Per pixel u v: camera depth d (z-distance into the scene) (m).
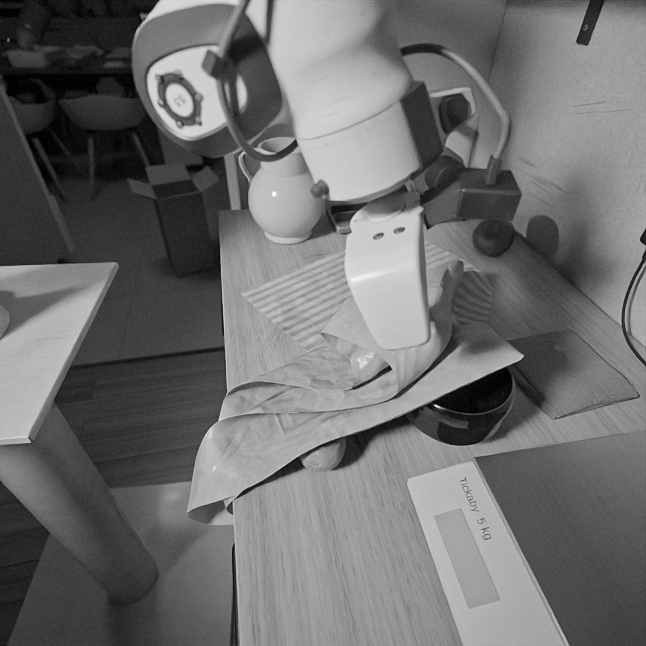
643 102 0.567
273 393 0.510
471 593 0.336
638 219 0.595
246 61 0.240
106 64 2.734
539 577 0.328
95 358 1.736
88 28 4.301
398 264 0.268
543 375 0.540
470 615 0.326
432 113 0.272
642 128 0.573
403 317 0.281
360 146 0.264
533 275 0.728
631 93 0.582
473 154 0.978
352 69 0.242
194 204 2.009
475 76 0.278
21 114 2.476
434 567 0.369
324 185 0.293
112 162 3.453
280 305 0.647
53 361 0.511
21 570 1.127
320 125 0.262
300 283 0.693
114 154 3.599
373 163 0.271
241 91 0.249
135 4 4.645
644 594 0.320
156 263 2.296
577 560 0.338
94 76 2.789
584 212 0.686
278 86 0.253
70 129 4.118
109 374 1.670
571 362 0.558
